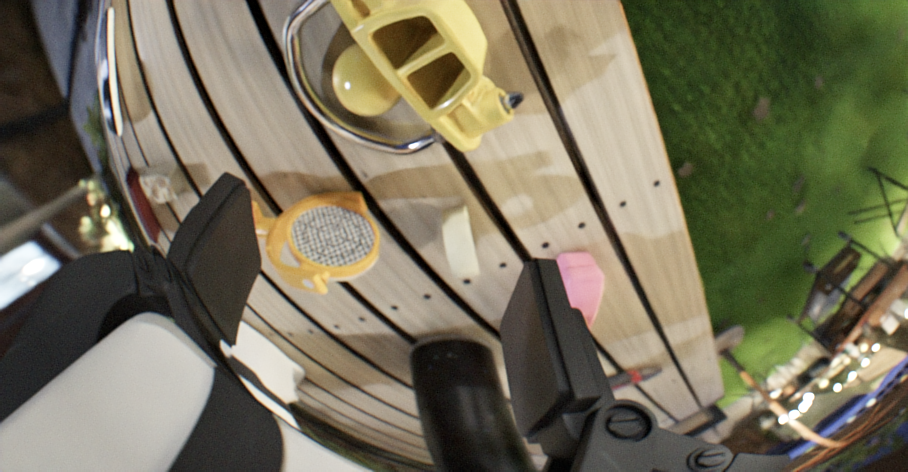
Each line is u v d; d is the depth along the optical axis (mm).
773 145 1594
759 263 1868
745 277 1840
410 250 268
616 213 330
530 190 290
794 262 2091
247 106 195
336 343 251
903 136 2485
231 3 178
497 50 255
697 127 1363
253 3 188
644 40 1190
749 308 2049
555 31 267
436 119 198
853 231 2518
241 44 186
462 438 169
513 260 301
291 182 216
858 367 5075
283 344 225
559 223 309
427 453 363
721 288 1787
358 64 182
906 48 2094
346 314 251
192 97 171
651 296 388
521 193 288
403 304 271
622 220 335
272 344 214
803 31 1488
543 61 269
